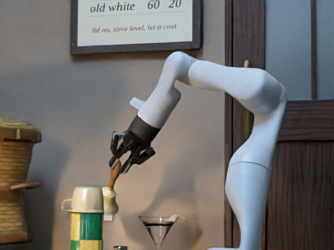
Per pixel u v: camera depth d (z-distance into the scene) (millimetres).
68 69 2423
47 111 2430
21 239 2100
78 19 2407
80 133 2394
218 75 1783
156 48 2324
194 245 2267
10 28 2490
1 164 2066
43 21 2461
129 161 2054
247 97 1666
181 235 2280
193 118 2300
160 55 2345
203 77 1838
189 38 2305
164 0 2336
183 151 2300
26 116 2448
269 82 1668
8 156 2078
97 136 2378
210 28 2310
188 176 2289
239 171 1584
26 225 2205
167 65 1946
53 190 2402
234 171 1592
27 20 2476
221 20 2303
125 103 2362
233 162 1609
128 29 2359
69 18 2437
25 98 2454
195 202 2277
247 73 1695
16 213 2115
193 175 2285
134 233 2319
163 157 2315
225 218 2248
